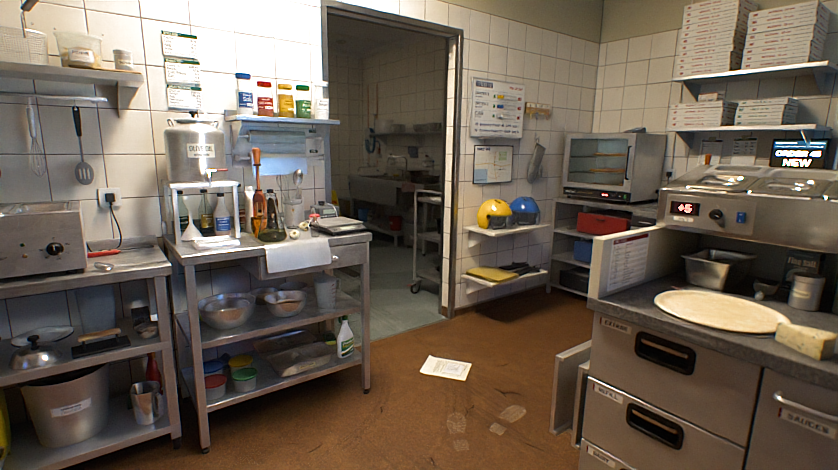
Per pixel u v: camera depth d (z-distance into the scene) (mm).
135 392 1941
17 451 1728
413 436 2052
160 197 2113
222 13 2138
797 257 1435
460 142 3197
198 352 1825
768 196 1287
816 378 953
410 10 2762
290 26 2341
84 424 1781
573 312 3629
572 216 4205
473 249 3467
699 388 1170
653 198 3650
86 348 1732
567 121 3910
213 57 2147
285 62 2357
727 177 1492
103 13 1870
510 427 2128
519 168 3632
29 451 1729
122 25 1915
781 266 1560
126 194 2029
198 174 1937
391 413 2225
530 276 3413
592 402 1440
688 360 1209
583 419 1547
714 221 1400
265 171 2282
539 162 3704
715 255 1643
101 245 1981
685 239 1676
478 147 3294
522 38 3397
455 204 3268
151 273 1737
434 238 3804
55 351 1661
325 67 2492
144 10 1953
